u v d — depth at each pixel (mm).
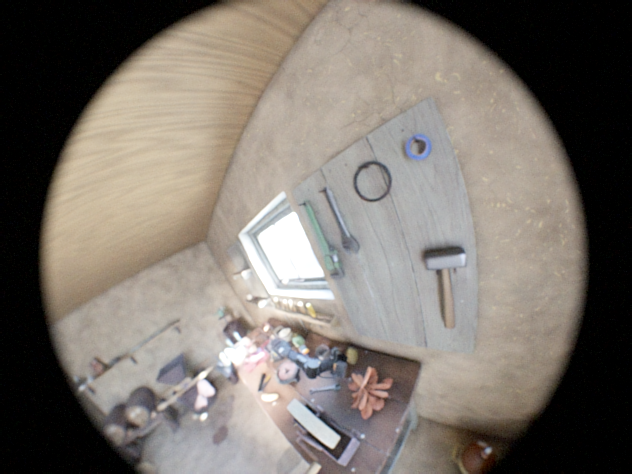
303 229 716
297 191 598
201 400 1577
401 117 276
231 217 1215
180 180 721
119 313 1465
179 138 464
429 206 338
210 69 278
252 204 903
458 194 282
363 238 512
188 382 1596
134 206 632
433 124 245
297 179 594
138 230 869
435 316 457
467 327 390
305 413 404
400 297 521
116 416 909
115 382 1208
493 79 132
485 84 147
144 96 233
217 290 2505
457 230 317
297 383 794
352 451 375
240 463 886
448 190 293
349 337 912
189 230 1579
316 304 971
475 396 469
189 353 2040
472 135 217
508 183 210
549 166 136
